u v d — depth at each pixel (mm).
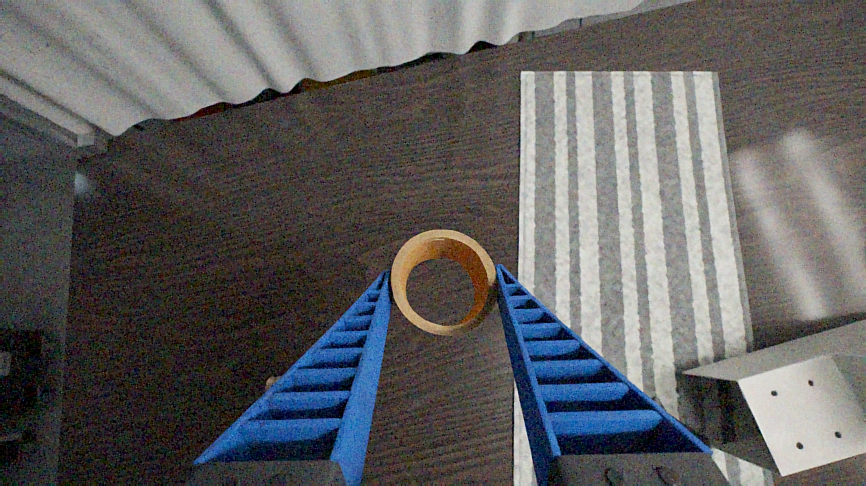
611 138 537
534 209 520
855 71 536
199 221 565
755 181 507
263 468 91
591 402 110
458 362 481
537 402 104
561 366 117
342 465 95
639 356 460
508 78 582
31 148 1661
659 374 453
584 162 531
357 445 110
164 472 477
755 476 418
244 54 543
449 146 561
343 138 580
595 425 99
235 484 87
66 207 1566
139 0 429
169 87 560
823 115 523
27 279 1495
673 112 539
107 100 566
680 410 441
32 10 415
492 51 598
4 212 1586
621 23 590
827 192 495
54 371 1387
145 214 576
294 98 607
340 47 558
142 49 496
